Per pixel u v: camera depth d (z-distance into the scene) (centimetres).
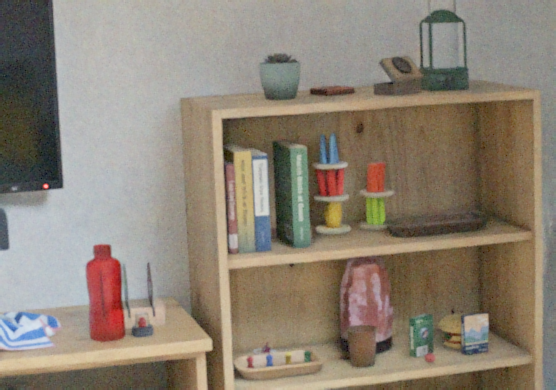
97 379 318.7
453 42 305.3
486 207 330.1
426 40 327.5
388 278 318.1
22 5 294.5
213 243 290.5
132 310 288.1
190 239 315.4
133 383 321.1
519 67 334.7
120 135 311.9
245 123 317.0
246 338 324.6
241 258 289.7
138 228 316.1
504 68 333.8
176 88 313.6
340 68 323.0
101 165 311.8
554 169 341.2
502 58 333.2
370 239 304.5
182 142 315.4
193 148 303.3
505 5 331.5
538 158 302.0
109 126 310.9
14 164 299.1
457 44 306.5
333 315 329.4
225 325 288.9
